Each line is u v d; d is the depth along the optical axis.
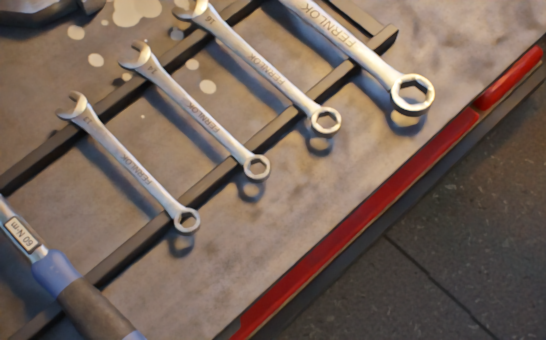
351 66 0.780
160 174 0.738
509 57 0.805
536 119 1.723
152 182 0.714
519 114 1.728
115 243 0.706
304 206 0.725
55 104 0.772
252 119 0.767
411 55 0.804
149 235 0.694
